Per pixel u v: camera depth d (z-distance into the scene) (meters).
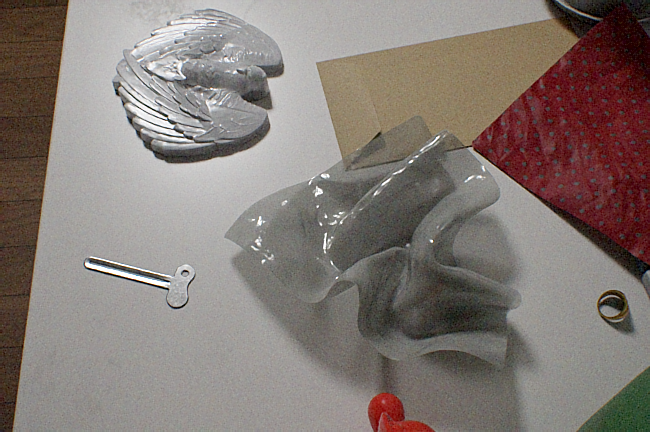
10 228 1.313
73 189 0.645
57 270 0.612
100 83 0.695
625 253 0.611
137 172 0.652
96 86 0.693
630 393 0.443
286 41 0.713
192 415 0.559
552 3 0.729
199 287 0.604
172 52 0.690
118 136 0.669
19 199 1.338
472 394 0.562
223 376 0.571
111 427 0.556
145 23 0.725
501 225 0.624
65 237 0.625
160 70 0.678
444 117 0.670
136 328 0.589
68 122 0.676
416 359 0.575
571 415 0.554
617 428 0.428
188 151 0.652
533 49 0.702
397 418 0.534
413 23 0.720
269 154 0.658
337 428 0.553
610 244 0.615
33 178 1.357
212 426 0.555
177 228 0.627
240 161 0.655
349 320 0.590
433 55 0.701
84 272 0.611
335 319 0.590
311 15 0.727
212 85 0.671
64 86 0.694
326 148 0.660
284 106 0.680
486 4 0.729
